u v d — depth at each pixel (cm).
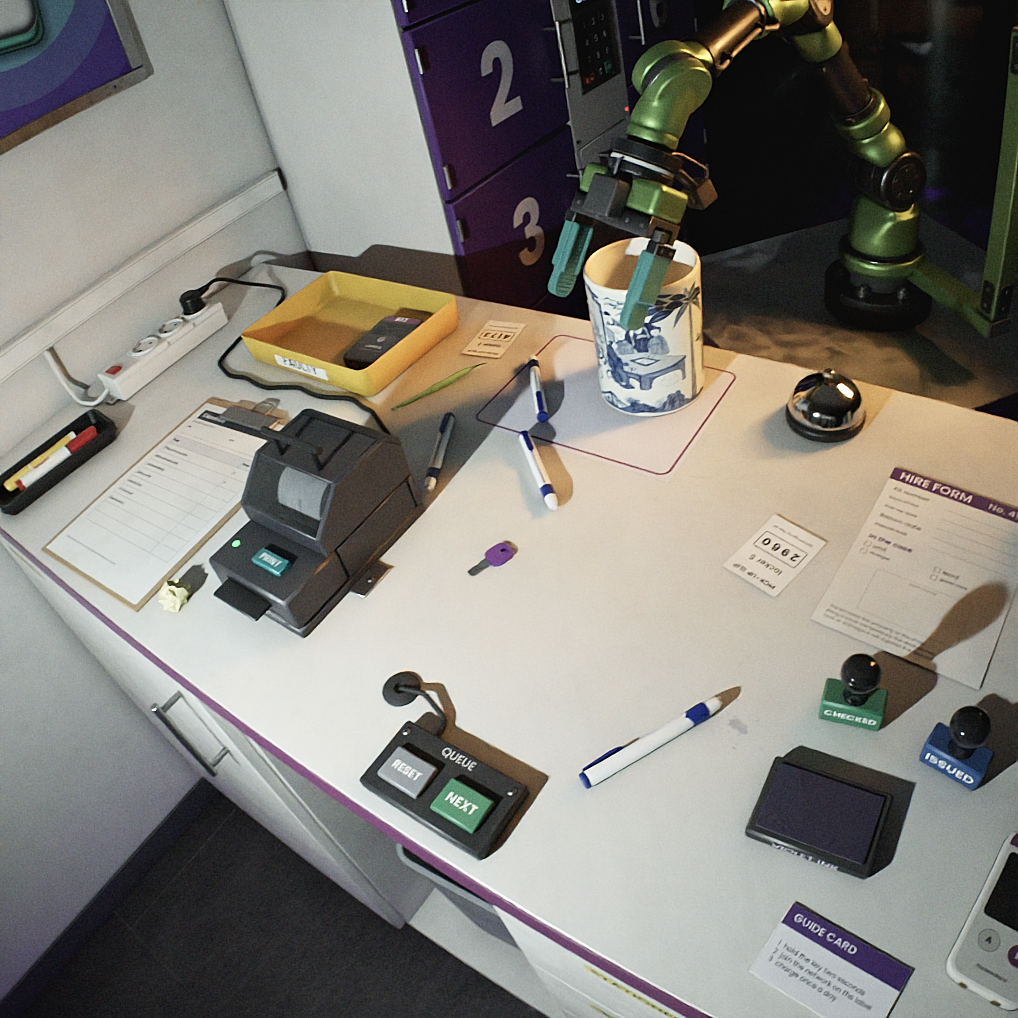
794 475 76.4
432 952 134.3
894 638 60.8
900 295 109.8
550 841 54.8
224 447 97.9
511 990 116.7
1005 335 106.4
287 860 152.4
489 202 126.8
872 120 93.2
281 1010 129.6
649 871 51.7
